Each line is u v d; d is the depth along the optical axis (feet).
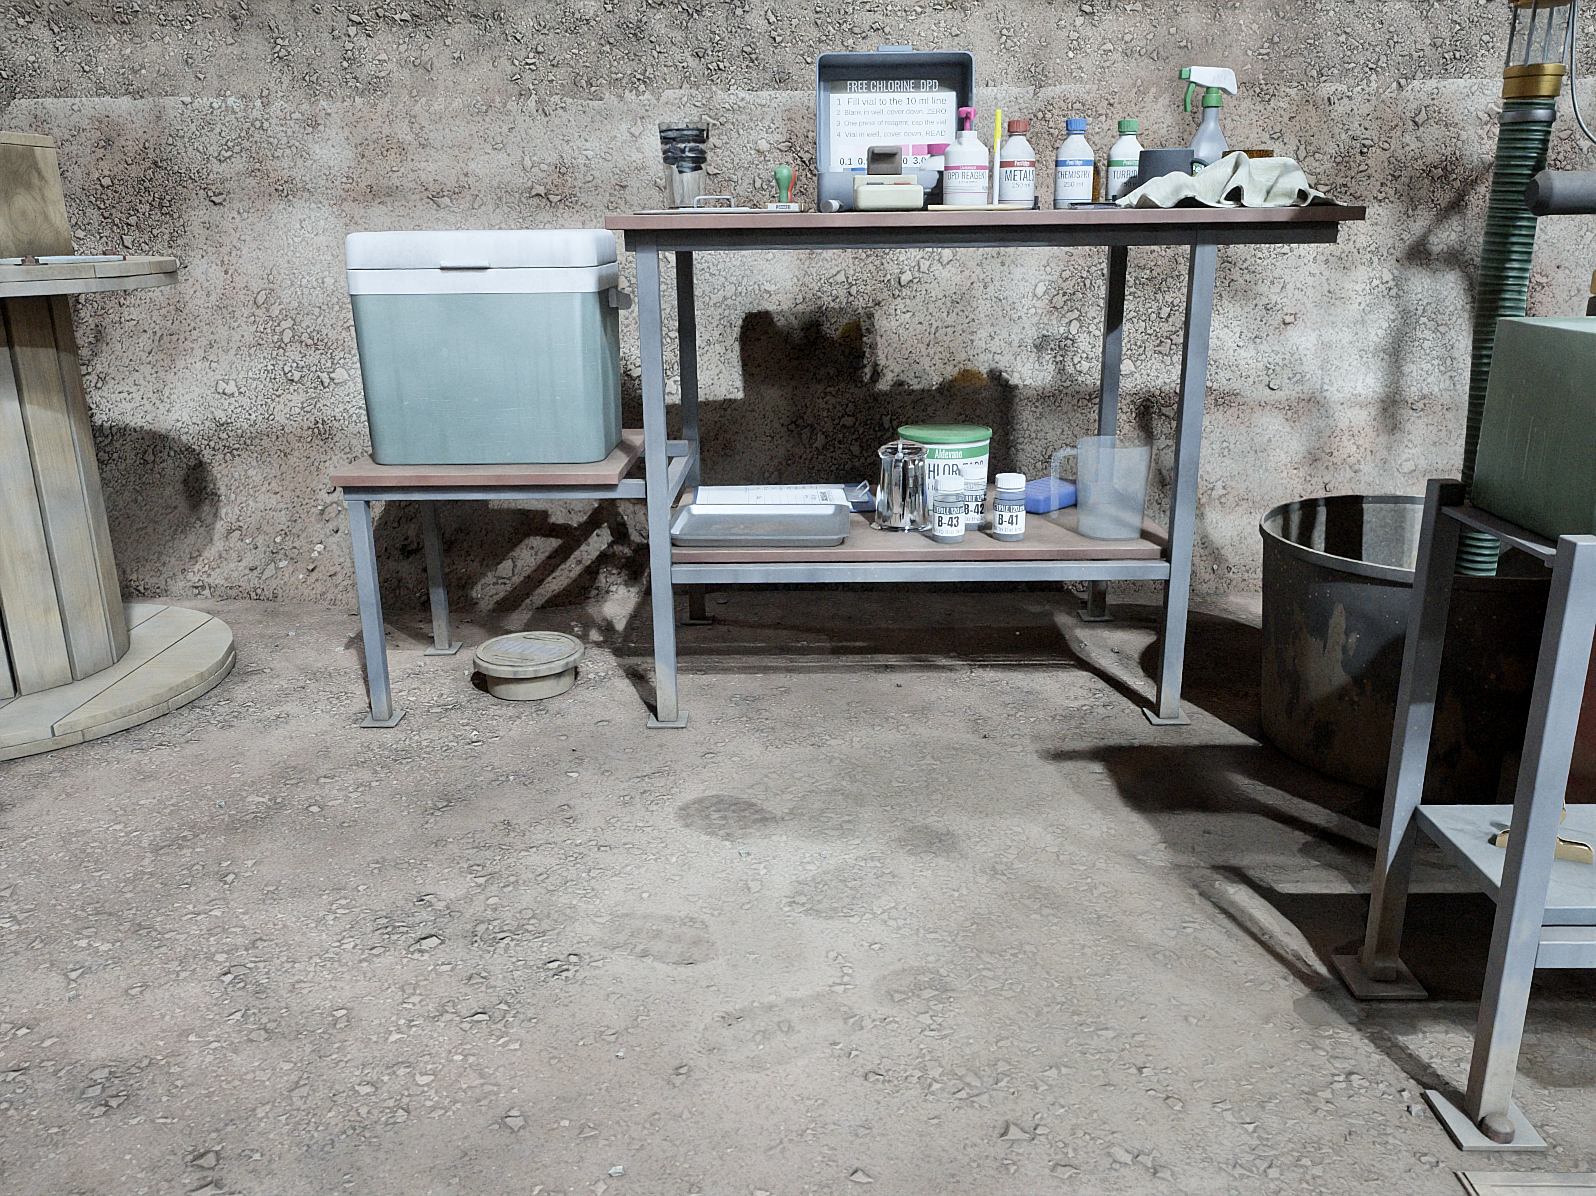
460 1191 3.394
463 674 7.233
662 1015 4.127
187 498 9.060
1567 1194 3.324
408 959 4.458
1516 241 5.633
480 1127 3.630
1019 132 6.885
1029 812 5.490
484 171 9.303
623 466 6.258
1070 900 4.793
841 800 5.625
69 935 4.634
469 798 5.685
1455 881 4.895
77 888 4.960
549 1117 3.666
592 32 9.063
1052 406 9.100
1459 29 9.016
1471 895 4.794
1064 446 9.022
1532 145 5.515
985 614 8.210
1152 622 8.011
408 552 8.628
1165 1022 4.067
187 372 9.199
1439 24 9.018
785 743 6.233
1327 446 8.935
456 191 9.310
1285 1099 3.707
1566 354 3.238
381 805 5.631
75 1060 3.945
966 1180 3.409
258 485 9.053
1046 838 5.263
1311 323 9.077
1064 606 8.355
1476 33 9.006
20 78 9.241
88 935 4.632
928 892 4.858
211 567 8.824
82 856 5.208
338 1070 3.881
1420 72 9.038
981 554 6.306
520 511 8.588
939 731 6.355
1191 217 5.622
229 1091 3.796
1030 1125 3.613
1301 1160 3.468
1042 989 4.246
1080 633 7.816
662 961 4.430
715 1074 3.839
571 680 6.979
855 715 6.568
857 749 6.152
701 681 7.081
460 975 4.359
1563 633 3.131
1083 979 4.299
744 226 5.652
